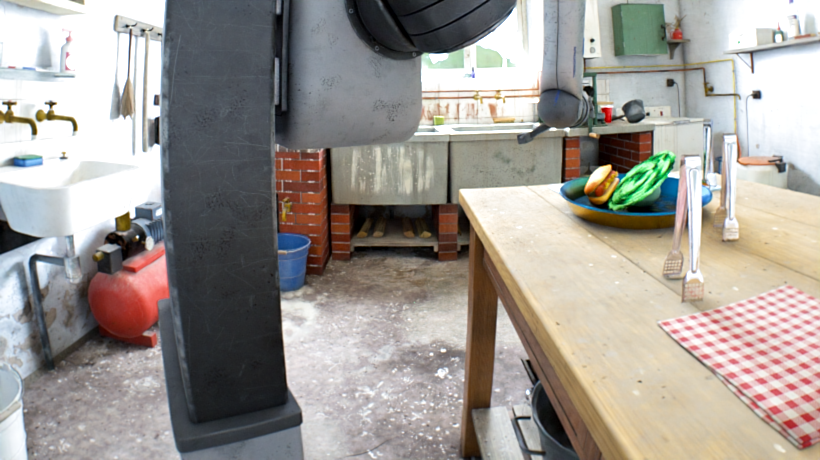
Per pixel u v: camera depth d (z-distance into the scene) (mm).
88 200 1028
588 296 434
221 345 259
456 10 307
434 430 999
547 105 589
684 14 3146
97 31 1625
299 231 2267
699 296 377
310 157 2318
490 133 2488
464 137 2490
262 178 296
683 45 3167
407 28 344
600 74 3174
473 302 937
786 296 315
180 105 271
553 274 511
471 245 989
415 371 1328
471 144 2493
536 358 517
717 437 175
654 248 547
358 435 981
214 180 277
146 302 1335
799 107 1887
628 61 3180
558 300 435
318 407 1108
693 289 397
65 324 1194
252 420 250
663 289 415
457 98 3149
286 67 375
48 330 1099
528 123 3040
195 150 273
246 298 276
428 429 1005
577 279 486
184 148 269
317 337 1567
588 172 2774
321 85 365
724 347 269
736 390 212
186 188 266
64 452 691
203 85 281
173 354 324
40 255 1080
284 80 373
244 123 294
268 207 295
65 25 1416
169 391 268
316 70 364
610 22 3222
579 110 580
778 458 139
